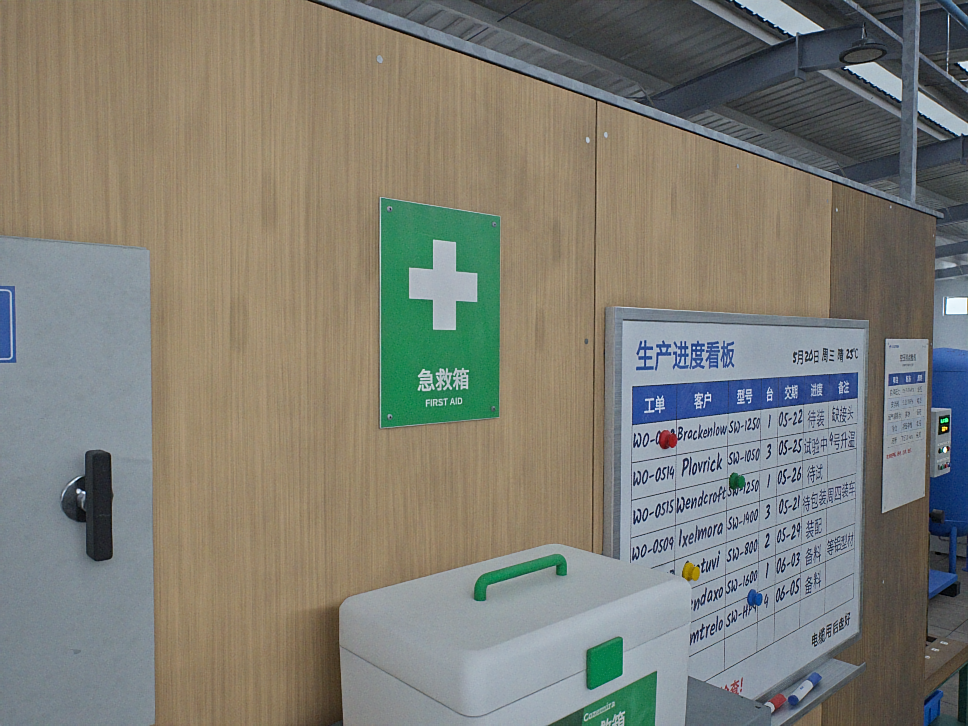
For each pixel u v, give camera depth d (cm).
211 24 67.7
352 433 79.0
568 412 102.2
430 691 57.5
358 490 79.7
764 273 138.0
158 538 65.8
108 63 62.0
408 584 71.2
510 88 93.1
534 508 98.1
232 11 69.0
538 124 96.6
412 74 82.9
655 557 114.3
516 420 95.4
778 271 141.6
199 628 68.5
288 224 73.4
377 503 81.4
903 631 192.6
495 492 93.3
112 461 53.1
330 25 75.9
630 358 108.7
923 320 196.1
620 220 108.7
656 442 113.7
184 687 67.7
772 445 138.7
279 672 74.1
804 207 148.1
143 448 54.5
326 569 77.3
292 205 73.6
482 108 90.0
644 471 111.8
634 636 67.0
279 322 73.0
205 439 68.4
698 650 123.4
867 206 169.2
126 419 53.7
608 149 106.4
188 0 66.3
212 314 68.5
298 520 75.0
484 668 54.9
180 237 66.4
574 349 102.6
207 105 67.7
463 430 89.4
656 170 114.3
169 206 65.6
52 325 50.3
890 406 181.2
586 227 103.6
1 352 48.4
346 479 78.6
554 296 99.6
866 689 176.9
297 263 74.1
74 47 60.3
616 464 106.6
